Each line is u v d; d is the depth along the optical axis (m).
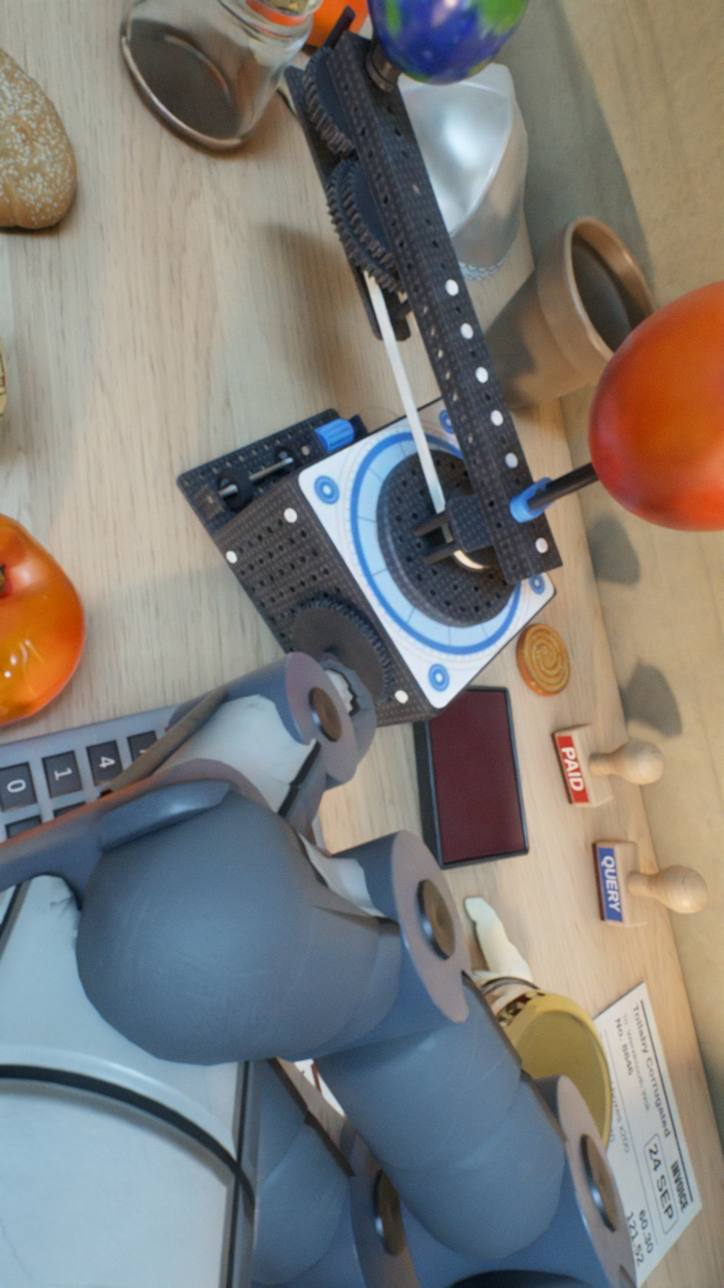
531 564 0.278
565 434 0.569
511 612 0.344
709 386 0.189
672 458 0.200
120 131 0.362
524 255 0.588
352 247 0.287
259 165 0.419
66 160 0.313
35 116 0.304
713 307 0.194
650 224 0.514
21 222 0.308
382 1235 0.069
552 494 0.261
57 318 0.318
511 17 0.245
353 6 0.441
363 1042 0.054
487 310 0.537
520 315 0.462
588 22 0.555
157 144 0.375
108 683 0.295
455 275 0.288
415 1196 0.058
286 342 0.401
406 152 0.286
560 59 0.576
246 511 0.309
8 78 0.300
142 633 0.309
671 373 0.195
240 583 0.345
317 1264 0.066
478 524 0.285
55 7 0.355
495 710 0.424
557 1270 0.058
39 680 0.220
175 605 0.322
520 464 0.289
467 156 0.465
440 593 0.302
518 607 0.349
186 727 0.069
